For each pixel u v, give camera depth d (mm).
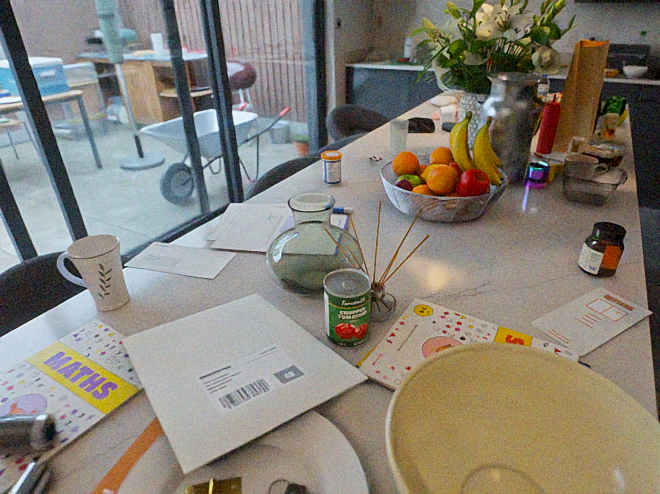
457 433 522
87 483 511
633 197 1209
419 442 498
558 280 861
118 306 808
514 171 1293
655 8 3160
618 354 680
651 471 419
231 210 1180
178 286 869
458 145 1091
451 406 535
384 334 733
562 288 837
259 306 782
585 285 845
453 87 3560
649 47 3016
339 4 3655
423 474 474
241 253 979
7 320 1006
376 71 3843
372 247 991
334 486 465
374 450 544
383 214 1143
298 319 772
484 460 509
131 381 642
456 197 1013
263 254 974
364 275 699
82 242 789
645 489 421
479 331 717
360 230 1066
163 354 652
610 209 1144
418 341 699
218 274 905
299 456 507
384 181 1125
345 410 598
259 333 691
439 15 3910
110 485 490
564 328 735
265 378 582
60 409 599
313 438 516
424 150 1620
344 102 4122
